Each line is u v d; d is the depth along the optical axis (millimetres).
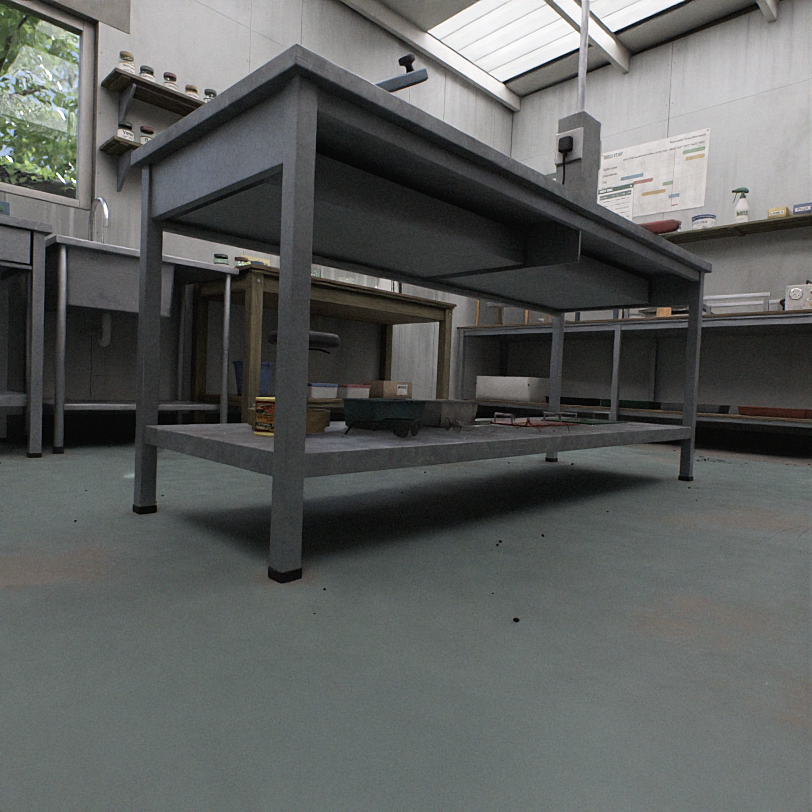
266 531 1313
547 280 2031
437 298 4821
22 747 530
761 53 3988
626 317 4060
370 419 1521
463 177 1284
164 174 1344
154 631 780
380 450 1132
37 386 2242
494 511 1627
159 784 490
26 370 2727
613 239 1789
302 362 989
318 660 719
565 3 3929
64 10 2845
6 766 504
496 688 670
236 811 463
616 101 4713
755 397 4005
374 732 576
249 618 835
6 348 2666
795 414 3394
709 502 1904
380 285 4058
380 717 602
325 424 1395
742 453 3637
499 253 1690
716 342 4180
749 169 4036
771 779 530
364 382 3925
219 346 3475
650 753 561
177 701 616
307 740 558
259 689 646
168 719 583
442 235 1512
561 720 610
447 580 1034
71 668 674
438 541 1290
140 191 3106
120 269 2545
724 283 4145
